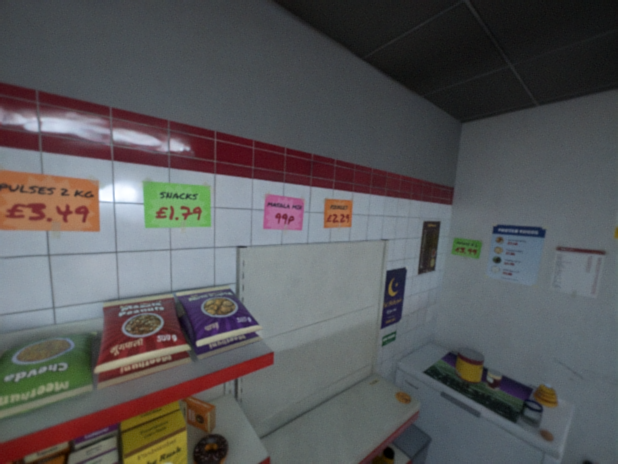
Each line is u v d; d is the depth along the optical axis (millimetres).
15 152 582
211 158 860
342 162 1242
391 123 1438
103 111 670
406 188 1624
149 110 733
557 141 1560
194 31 775
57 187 635
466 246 2006
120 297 752
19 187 594
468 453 1473
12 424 414
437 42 1089
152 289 803
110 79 670
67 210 652
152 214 774
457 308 2076
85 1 618
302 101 1052
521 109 1687
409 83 1442
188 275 866
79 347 567
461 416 1501
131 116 709
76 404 467
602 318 1431
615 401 1395
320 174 1166
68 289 675
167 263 820
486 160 1874
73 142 642
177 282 847
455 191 2058
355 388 1464
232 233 943
